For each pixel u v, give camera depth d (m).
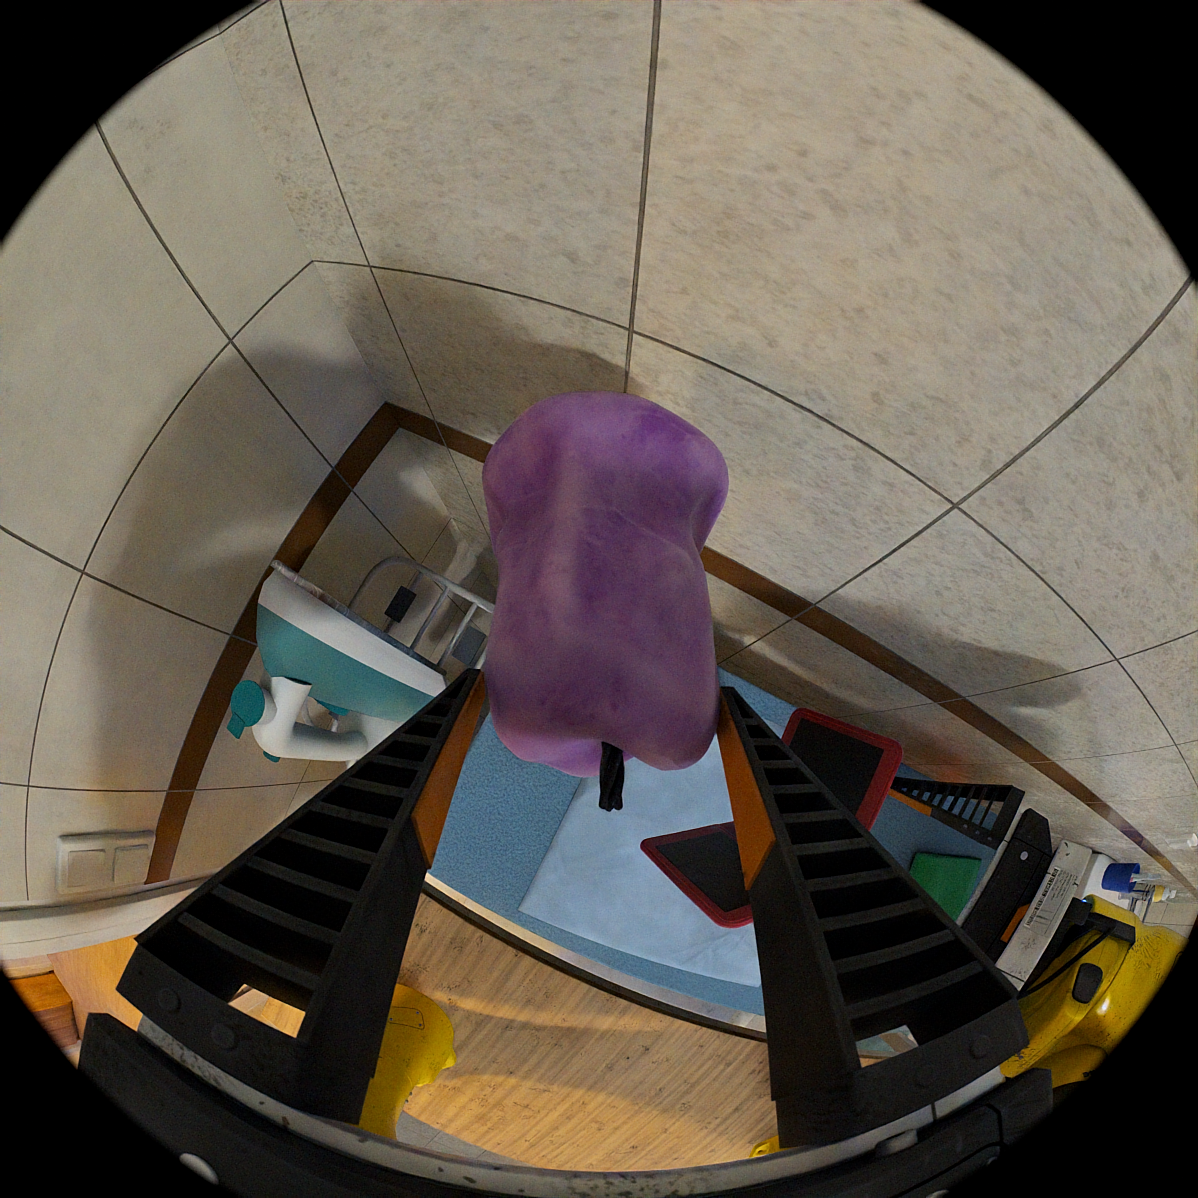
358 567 0.569
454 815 0.472
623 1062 0.427
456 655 0.530
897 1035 0.500
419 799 0.088
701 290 0.183
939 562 0.250
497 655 0.120
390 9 0.056
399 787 0.089
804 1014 0.051
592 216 0.168
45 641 0.171
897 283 0.125
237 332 0.245
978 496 0.187
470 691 0.129
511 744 0.129
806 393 0.207
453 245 0.216
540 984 0.466
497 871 0.456
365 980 0.055
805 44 0.051
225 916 0.055
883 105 0.060
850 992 0.056
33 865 0.139
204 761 0.400
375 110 0.123
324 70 0.090
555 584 0.115
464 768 0.486
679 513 0.149
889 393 0.175
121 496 0.213
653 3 0.053
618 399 0.150
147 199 0.101
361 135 0.141
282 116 0.120
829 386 0.194
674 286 0.189
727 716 0.126
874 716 0.562
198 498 0.290
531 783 0.482
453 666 1.102
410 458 0.561
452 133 0.137
